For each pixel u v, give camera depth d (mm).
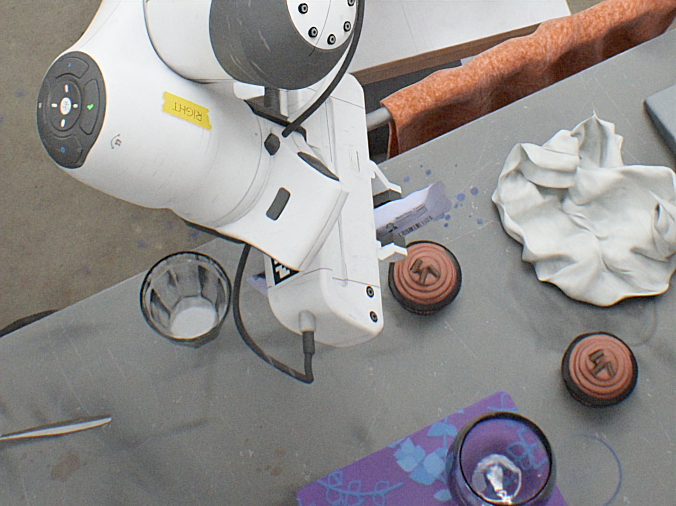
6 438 1471
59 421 1486
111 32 1054
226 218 1105
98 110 1024
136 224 2497
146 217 2502
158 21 1062
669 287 1537
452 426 1482
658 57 1632
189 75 1080
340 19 1033
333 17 1027
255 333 1519
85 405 1492
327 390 1498
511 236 1549
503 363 1508
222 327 1522
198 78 1081
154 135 1037
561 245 1523
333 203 1084
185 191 1068
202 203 1090
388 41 1842
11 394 1497
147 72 1052
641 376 1503
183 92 1064
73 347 1514
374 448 1476
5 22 2635
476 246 1553
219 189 1086
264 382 1501
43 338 1518
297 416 1488
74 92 1034
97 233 2492
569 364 1468
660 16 1709
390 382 1501
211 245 1554
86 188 2521
